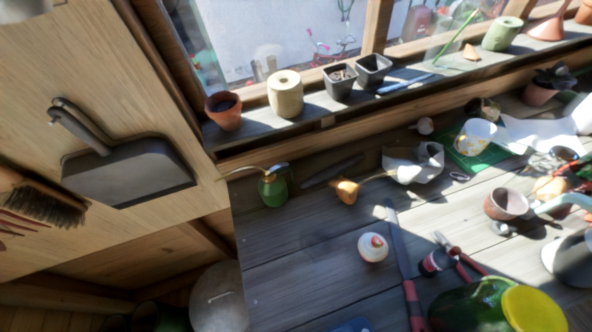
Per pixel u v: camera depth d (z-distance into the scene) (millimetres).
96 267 1039
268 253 586
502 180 643
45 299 883
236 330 927
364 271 539
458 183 651
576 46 931
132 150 497
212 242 1074
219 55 2197
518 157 683
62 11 330
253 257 583
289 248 588
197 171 664
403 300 497
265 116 582
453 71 618
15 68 361
